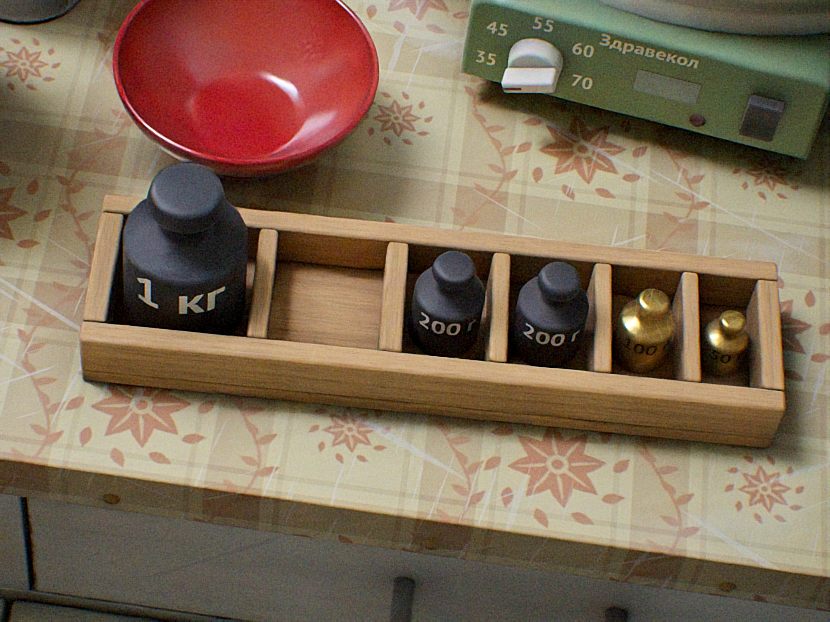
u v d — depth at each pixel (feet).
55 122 3.290
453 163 3.316
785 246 3.280
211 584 3.360
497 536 2.954
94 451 2.952
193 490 2.944
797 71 3.181
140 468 2.943
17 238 3.153
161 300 2.930
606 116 3.403
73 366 3.031
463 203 3.271
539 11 3.208
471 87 3.412
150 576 3.361
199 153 3.046
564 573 3.015
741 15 3.183
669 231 3.276
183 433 2.982
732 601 3.225
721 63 3.193
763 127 3.265
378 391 2.994
